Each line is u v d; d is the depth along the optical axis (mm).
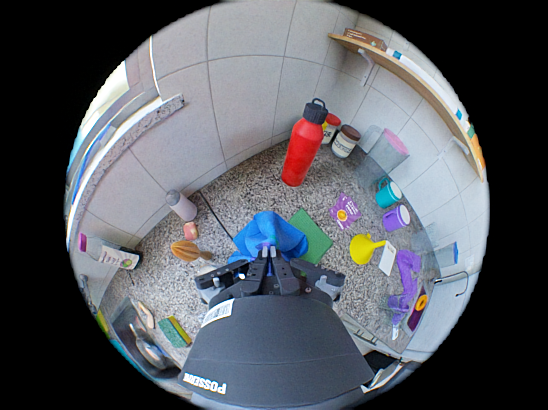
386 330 225
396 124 299
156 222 305
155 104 117
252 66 172
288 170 358
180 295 241
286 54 173
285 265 108
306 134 241
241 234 326
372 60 149
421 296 288
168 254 280
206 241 316
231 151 367
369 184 480
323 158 494
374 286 308
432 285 294
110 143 73
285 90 293
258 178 414
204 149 288
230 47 102
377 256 352
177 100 132
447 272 223
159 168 216
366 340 300
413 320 249
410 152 315
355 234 376
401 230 411
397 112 261
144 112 106
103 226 116
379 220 412
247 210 366
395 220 347
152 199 248
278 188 407
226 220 347
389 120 314
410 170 356
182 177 294
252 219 358
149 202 243
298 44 147
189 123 201
